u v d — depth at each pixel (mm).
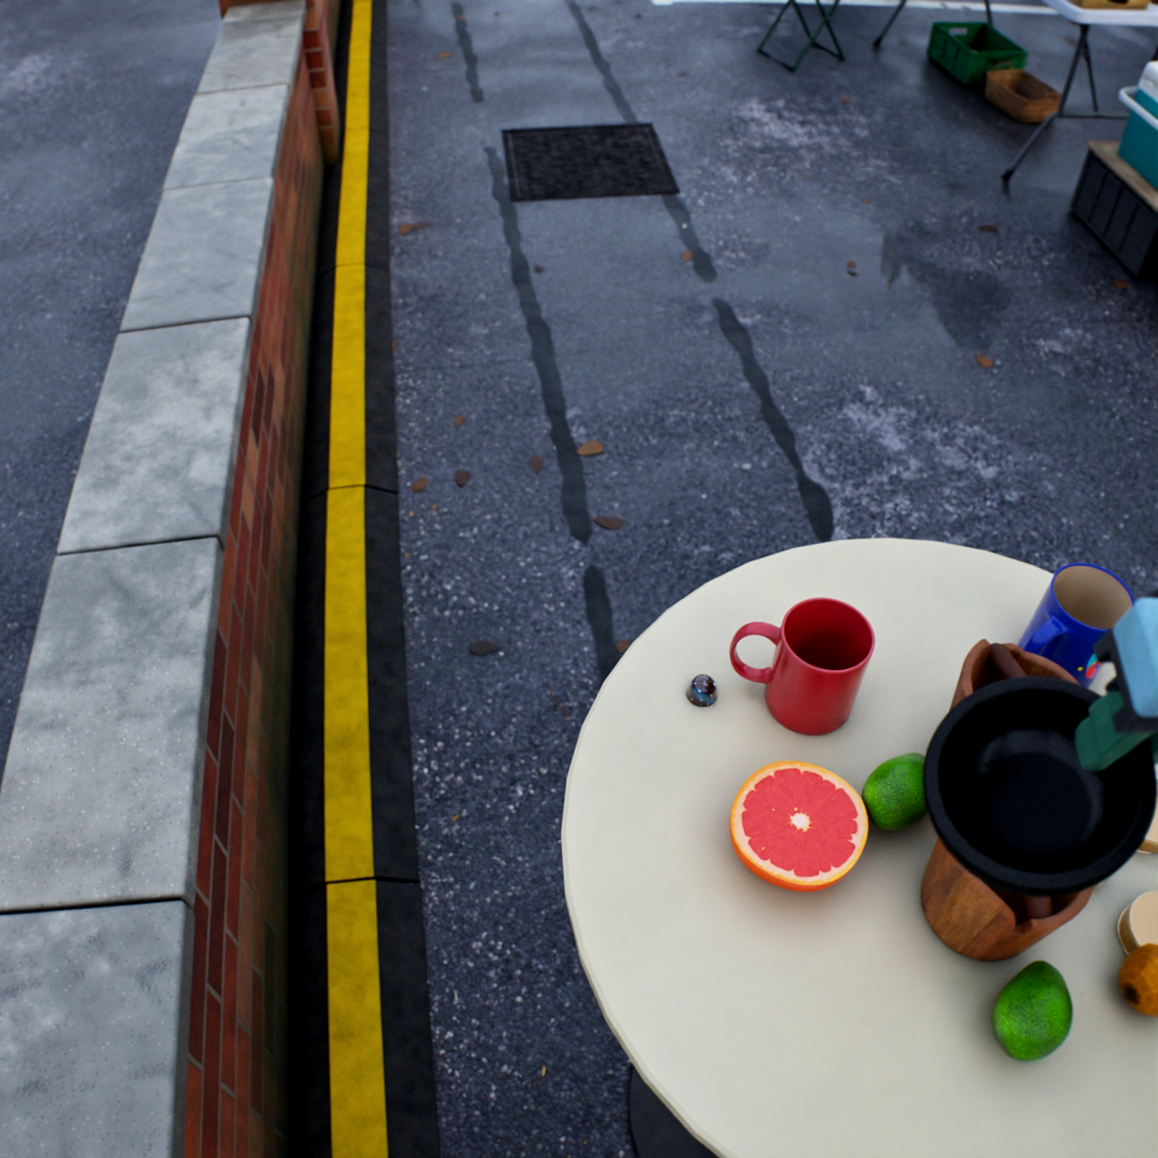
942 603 996
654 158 3774
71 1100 991
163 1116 986
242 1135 1304
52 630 1415
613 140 3877
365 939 1751
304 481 2573
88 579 1481
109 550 1521
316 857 1866
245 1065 1379
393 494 2540
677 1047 716
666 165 3731
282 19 3077
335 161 3698
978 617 984
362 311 3010
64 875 1165
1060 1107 678
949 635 969
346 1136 1526
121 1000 1067
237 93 2677
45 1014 1052
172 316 1932
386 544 2414
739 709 914
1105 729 508
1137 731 457
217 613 1490
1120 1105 677
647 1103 1599
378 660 2174
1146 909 755
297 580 2356
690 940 772
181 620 1430
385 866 1858
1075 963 750
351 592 2281
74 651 1391
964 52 4298
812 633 909
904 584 1012
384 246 3320
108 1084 1005
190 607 1446
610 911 788
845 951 764
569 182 3634
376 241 3319
